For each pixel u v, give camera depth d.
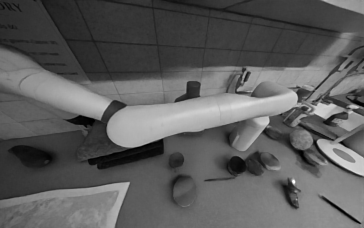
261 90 0.312
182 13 0.336
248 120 0.369
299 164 0.438
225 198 0.325
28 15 0.252
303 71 0.711
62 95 0.194
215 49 0.441
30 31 0.268
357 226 0.297
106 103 0.240
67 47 0.306
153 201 0.305
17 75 0.181
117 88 0.427
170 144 0.466
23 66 0.211
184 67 0.452
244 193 0.339
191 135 0.503
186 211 0.294
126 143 0.183
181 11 0.332
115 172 0.358
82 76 0.362
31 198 0.286
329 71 0.805
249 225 0.282
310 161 0.442
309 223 0.294
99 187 0.317
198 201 0.314
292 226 0.287
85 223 0.258
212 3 0.304
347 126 0.958
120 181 0.339
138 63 0.391
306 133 0.464
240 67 0.538
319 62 0.699
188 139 0.496
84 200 0.291
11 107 0.364
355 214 0.319
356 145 0.506
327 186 0.377
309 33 0.527
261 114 0.273
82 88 0.219
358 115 0.901
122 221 0.269
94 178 0.339
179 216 0.285
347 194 0.361
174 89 0.508
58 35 0.286
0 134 0.410
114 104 0.249
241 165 0.367
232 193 0.337
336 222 0.300
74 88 0.208
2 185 0.307
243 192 0.341
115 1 0.281
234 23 0.398
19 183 0.314
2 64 0.190
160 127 0.196
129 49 0.356
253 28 0.430
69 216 0.265
